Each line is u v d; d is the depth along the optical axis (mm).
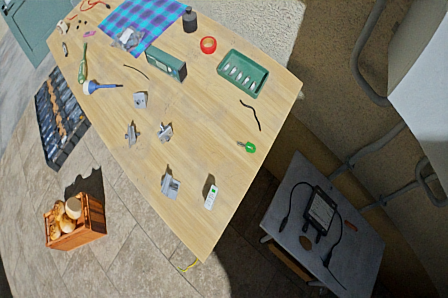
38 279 947
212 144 520
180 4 722
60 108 1274
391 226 663
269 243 1105
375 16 289
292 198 731
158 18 691
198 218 460
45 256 1023
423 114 201
